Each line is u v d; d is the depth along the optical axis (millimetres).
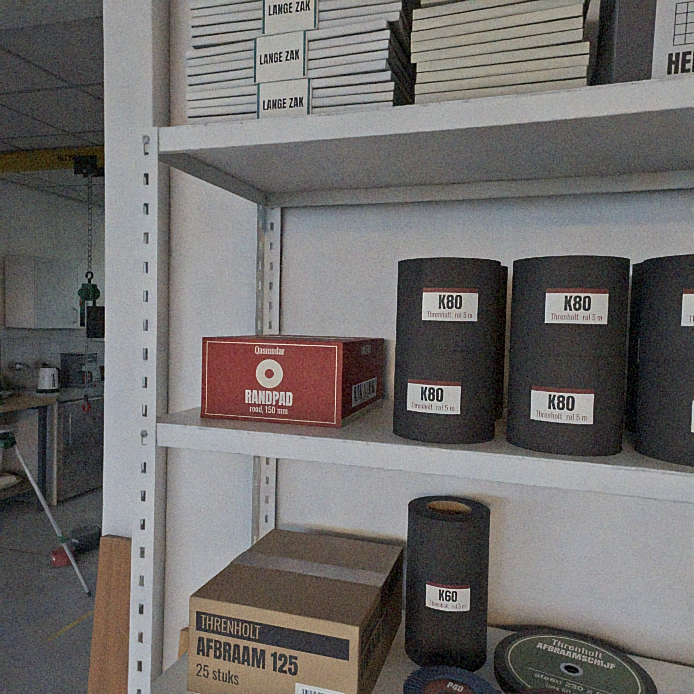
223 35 809
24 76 2826
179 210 1266
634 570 1010
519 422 718
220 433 790
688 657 990
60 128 3591
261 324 1194
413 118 694
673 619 995
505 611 1080
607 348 680
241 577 931
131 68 1220
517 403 722
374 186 1102
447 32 718
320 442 745
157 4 1215
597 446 680
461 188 1061
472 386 727
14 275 5012
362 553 1036
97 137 3738
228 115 813
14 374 5159
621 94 625
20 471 5005
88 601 3292
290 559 1003
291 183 1094
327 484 1181
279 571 956
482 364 732
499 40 700
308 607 840
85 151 3946
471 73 709
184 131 791
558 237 1028
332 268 1161
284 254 1193
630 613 1015
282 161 944
